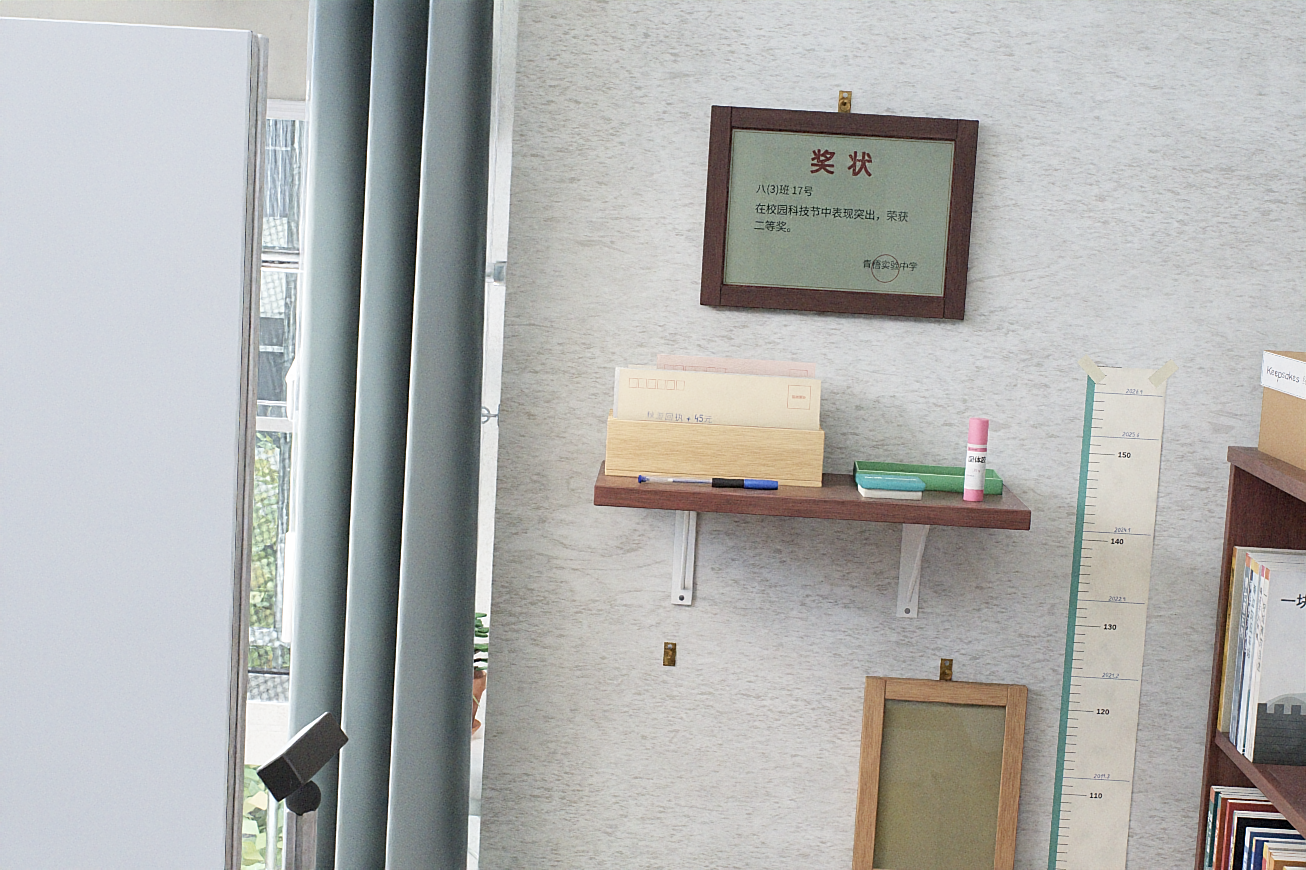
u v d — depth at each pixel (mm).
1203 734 2444
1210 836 2388
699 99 2366
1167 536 2417
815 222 2369
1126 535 2417
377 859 2401
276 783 1510
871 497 2241
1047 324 2390
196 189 1120
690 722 2451
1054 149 2367
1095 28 2350
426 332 2251
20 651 1155
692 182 2377
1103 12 2348
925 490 2316
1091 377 2395
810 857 2469
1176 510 2413
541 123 2372
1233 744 2332
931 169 2360
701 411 2301
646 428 2287
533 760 2460
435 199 2240
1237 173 2367
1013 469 2410
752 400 2303
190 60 1112
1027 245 2380
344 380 2337
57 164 1122
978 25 2352
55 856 1168
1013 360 2396
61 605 1151
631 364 2403
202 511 1141
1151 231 2376
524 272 2392
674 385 2303
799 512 2218
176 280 1127
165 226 1123
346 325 2330
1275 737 2253
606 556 2430
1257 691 2252
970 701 2424
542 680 2448
